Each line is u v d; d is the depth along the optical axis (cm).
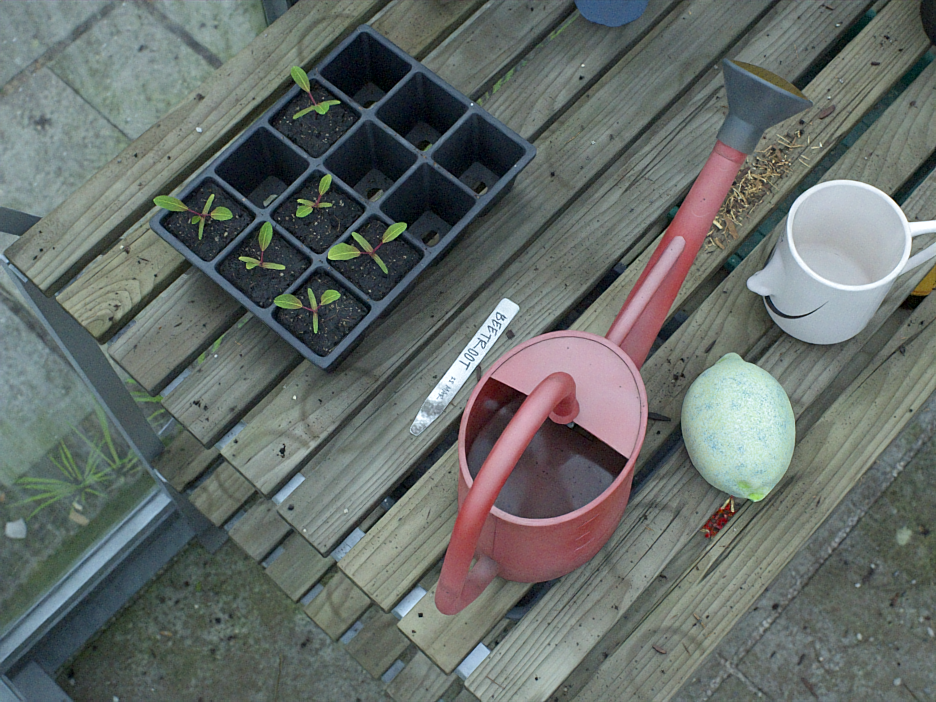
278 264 97.1
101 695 169.5
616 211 104.8
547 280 102.6
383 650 141.9
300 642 171.9
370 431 98.1
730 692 169.0
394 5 112.4
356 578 94.0
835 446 97.4
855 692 168.8
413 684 140.5
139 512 166.2
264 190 105.7
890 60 109.9
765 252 103.3
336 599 144.0
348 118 102.8
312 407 98.9
